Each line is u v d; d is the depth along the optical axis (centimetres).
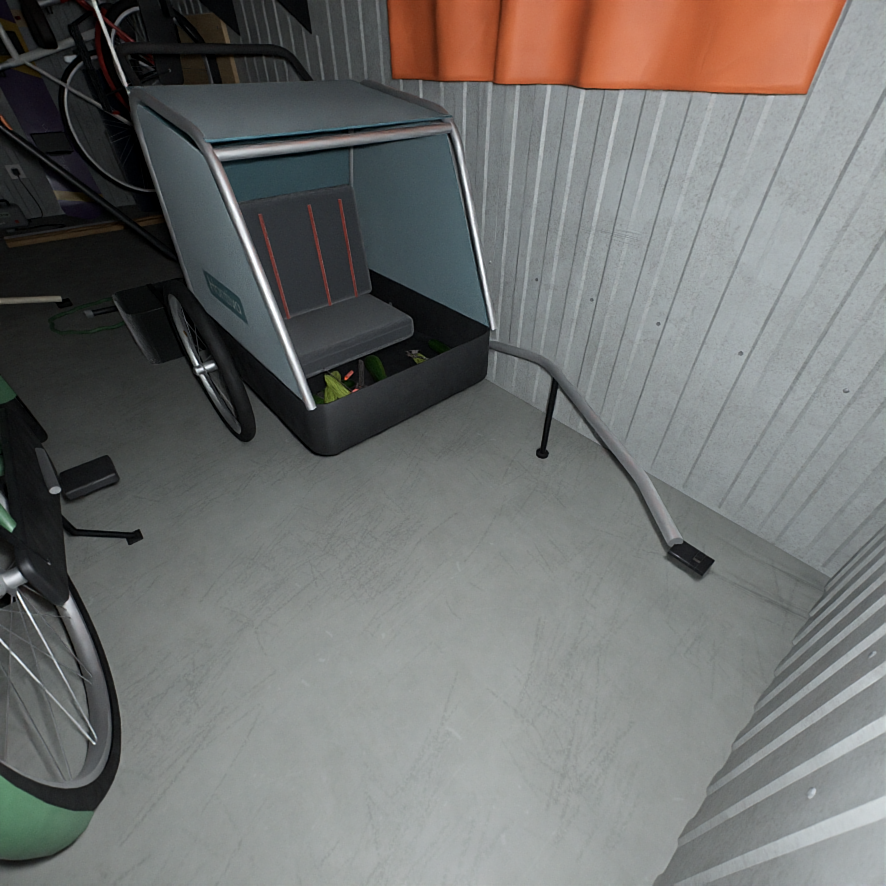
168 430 155.7
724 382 109.7
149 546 119.2
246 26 201.4
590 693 91.2
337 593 108.2
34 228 331.4
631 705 89.6
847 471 98.5
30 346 200.5
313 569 113.3
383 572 112.5
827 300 88.7
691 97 91.2
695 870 56.1
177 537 121.3
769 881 39.7
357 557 115.9
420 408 128.3
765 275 94.4
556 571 112.4
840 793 37.0
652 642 98.9
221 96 107.7
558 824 76.2
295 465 142.0
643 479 88.9
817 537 108.8
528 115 118.9
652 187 103.5
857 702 47.9
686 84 83.2
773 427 105.2
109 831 76.4
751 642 99.0
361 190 154.7
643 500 129.9
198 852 74.2
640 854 73.5
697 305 106.9
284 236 142.9
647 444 134.0
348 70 163.1
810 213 85.3
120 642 100.1
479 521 124.5
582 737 85.5
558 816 77.0
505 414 161.2
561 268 130.7
